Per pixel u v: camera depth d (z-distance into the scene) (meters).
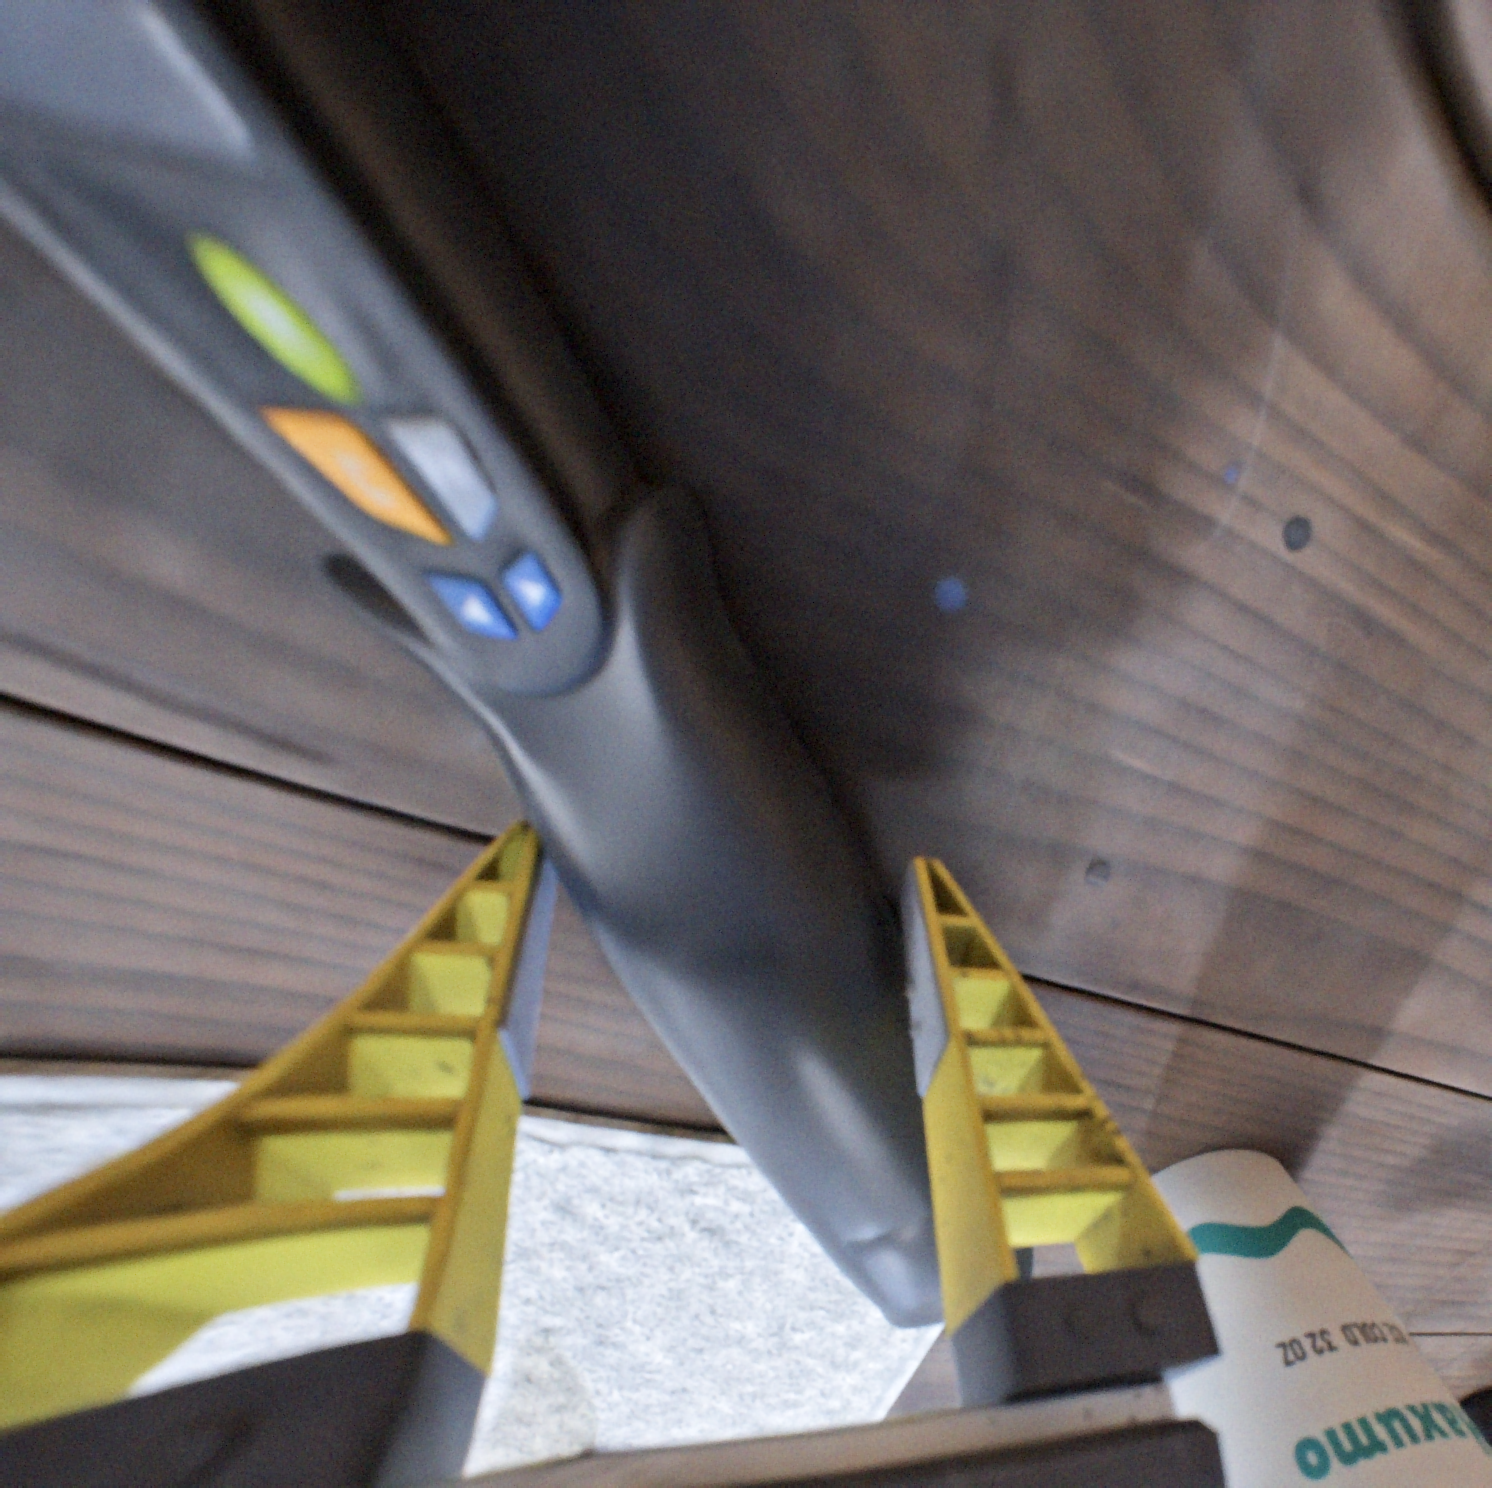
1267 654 0.158
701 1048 0.128
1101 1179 0.108
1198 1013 0.217
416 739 0.133
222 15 0.079
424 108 0.091
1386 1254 0.329
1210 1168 0.251
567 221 0.107
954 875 0.174
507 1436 0.266
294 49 0.083
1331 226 0.122
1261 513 0.140
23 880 0.142
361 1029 0.091
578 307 0.110
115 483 0.117
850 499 0.126
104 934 0.147
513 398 0.089
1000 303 0.115
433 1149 0.093
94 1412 0.068
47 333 0.112
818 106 0.106
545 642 0.094
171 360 0.083
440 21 0.103
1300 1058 0.238
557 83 0.104
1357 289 0.126
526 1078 0.109
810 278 0.111
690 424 0.116
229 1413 0.068
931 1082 0.127
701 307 0.110
